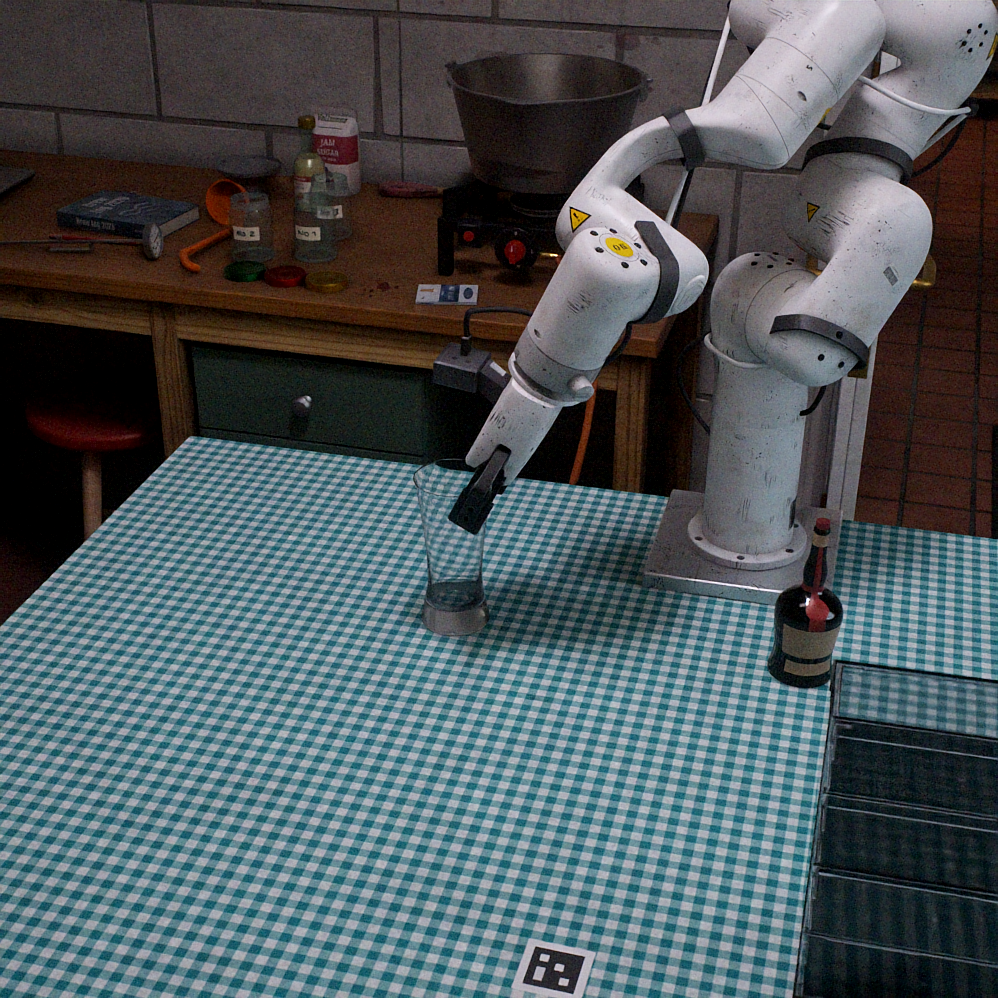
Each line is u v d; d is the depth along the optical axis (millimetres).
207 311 2502
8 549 3363
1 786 1329
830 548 1649
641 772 1349
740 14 1401
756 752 1374
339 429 2562
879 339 4402
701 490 3084
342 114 2831
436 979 1139
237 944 1169
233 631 1539
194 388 2994
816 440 2951
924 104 1443
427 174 2933
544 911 1200
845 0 1336
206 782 1335
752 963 1154
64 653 1505
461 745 1381
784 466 1575
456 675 1475
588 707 1431
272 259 2577
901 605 1585
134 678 1468
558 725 1407
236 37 2910
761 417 1542
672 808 1307
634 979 1140
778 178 2755
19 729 1399
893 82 1447
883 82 1457
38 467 3518
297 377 2537
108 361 3330
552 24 2741
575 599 1593
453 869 1241
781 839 1274
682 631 1542
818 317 1423
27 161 3057
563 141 2369
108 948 1165
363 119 2916
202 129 3017
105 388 2990
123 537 1700
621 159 1367
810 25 1338
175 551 1674
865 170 1464
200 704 1433
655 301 1327
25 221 2740
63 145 3117
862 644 1523
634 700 1441
